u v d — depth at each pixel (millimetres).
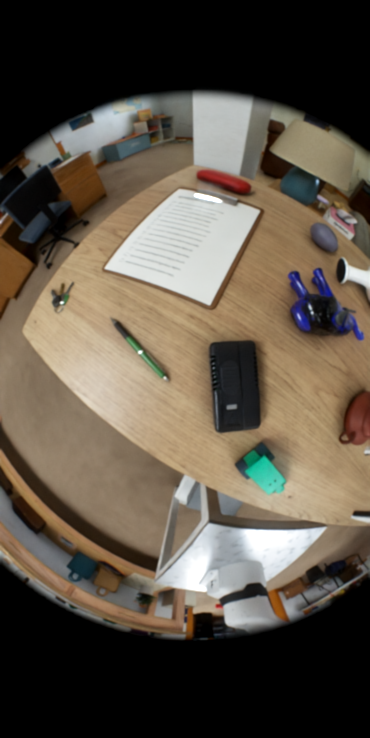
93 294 274
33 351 1034
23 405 998
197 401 257
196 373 261
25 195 311
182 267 271
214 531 264
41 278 1093
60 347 267
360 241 439
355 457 242
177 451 251
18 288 1028
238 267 275
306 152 135
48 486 935
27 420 987
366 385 255
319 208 467
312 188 296
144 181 1195
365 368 258
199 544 259
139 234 280
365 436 194
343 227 332
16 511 475
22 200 324
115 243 284
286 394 257
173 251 274
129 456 971
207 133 177
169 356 263
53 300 268
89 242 287
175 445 252
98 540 886
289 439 250
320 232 238
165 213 285
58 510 911
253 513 923
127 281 275
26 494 641
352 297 271
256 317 267
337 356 261
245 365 228
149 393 259
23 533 425
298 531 256
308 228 288
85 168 634
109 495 942
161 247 275
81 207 1033
